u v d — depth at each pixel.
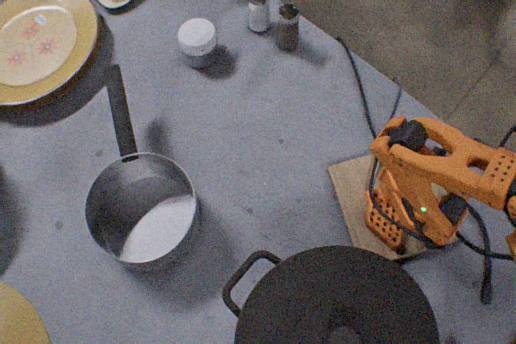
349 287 0.553
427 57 1.716
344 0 1.824
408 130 0.512
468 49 1.733
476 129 1.598
